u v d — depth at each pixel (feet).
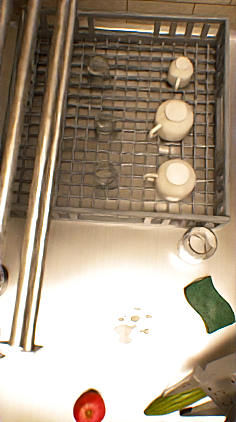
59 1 1.408
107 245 2.830
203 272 2.778
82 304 2.727
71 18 1.318
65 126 3.020
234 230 2.853
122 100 3.122
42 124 1.287
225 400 2.130
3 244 1.201
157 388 2.590
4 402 2.575
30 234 1.191
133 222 2.774
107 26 3.242
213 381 2.115
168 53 3.227
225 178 2.612
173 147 3.018
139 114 3.090
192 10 3.745
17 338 1.115
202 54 3.223
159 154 2.957
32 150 3.019
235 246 2.823
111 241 2.837
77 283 2.763
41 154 1.256
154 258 2.804
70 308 2.720
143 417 2.548
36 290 1.094
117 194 2.926
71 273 2.781
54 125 1.223
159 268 2.786
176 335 2.672
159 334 2.674
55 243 2.835
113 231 2.855
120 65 3.152
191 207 2.898
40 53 3.207
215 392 2.143
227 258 2.802
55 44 1.358
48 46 3.251
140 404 2.567
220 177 2.853
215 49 3.177
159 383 2.598
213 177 2.940
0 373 2.618
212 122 3.021
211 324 2.607
